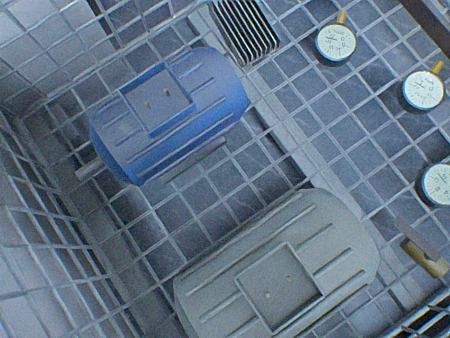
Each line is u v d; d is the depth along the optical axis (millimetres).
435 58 802
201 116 523
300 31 818
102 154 521
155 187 764
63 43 622
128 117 511
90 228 627
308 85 797
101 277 544
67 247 503
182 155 555
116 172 531
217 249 492
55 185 622
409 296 600
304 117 785
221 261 476
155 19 829
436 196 595
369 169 764
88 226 627
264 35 640
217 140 626
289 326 447
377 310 717
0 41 545
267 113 656
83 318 561
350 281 455
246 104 563
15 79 626
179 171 618
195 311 447
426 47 807
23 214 595
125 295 590
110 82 798
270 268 443
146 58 813
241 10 655
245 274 442
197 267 486
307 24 821
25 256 520
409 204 750
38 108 657
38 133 656
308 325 471
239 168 633
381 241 615
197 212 754
